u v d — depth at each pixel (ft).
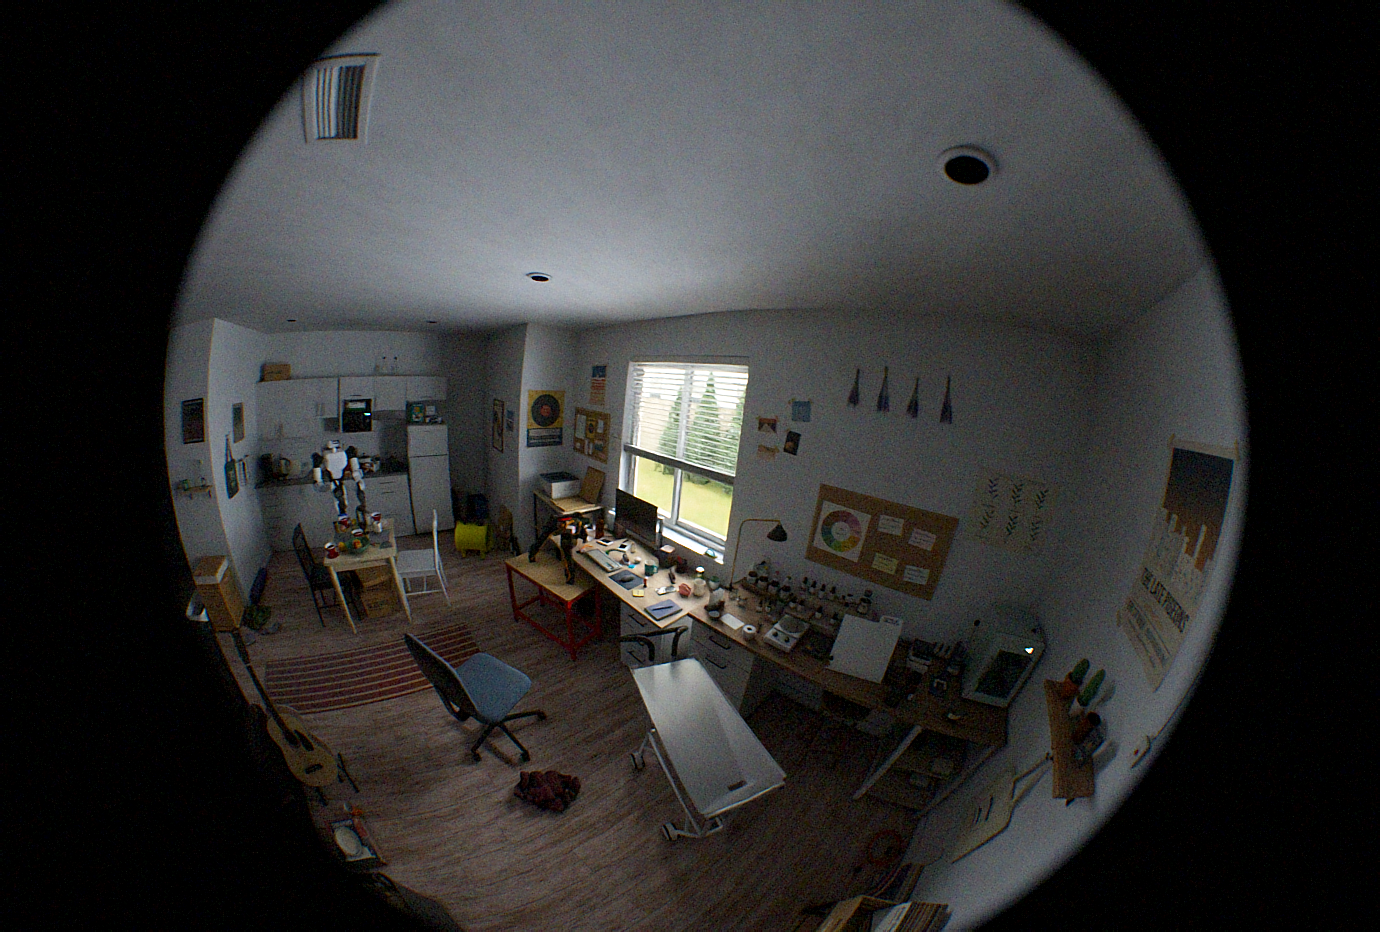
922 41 0.438
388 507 9.857
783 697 6.766
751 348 7.057
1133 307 1.176
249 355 3.430
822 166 1.906
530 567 7.842
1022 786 1.076
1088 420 2.847
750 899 1.687
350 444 9.243
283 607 3.592
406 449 11.604
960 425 4.489
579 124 1.563
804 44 0.758
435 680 3.258
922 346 4.798
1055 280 1.926
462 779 2.959
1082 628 1.818
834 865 2.166
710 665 5.734
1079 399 2.947
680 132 1.726
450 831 1.712
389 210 1.987
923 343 4.779
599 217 3.175
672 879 2.115
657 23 0.688
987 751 2.280
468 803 2.508
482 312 8.207
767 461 6.991
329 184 0.976
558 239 3.740
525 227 3.271
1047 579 3.328
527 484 11.304
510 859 1.732
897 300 4.489
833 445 6.043
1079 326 2.437
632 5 0.534
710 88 1.241
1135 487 1.444
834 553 6.062
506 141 1.588
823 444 6.173
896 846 2.190
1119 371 1.878
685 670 4.348
